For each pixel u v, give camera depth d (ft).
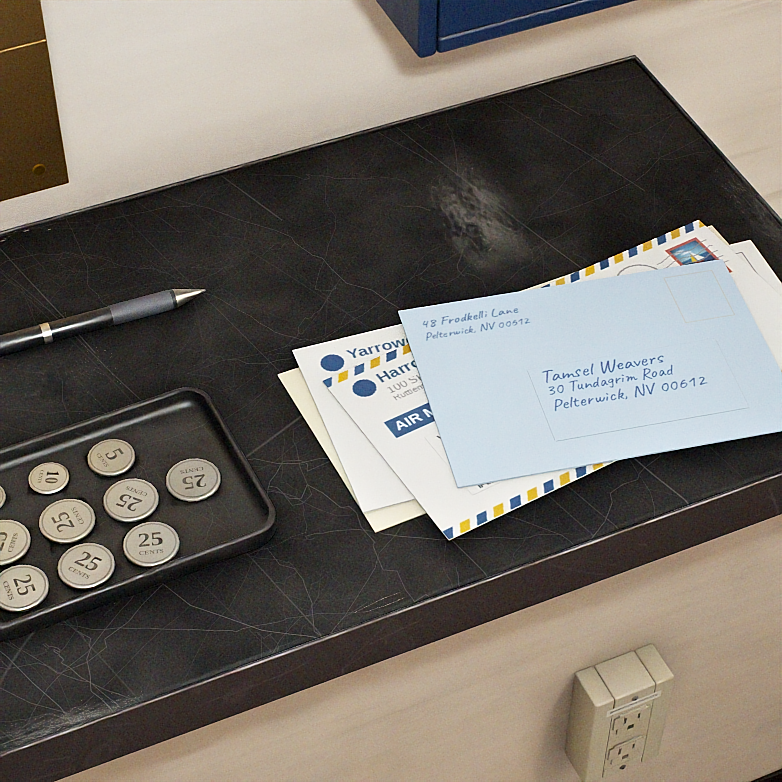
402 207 3.137
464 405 2.796
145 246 3.067
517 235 3.091
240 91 3.104
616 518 2.675
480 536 2.651
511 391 2.816
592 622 4.772
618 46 3.403
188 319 2.950
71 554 2.601
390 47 3.176
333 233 3.092
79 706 2.450
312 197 3.154
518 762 5.119
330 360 2.875
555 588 2.684
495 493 2.685
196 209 3.131
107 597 2.545
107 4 2.877
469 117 3.305
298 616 2.553
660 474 2.733
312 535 2.650
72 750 2.455
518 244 3.075
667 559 4.715
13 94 2.898
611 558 2.693
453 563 2.617
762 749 5.725
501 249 3.067
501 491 2.688
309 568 2.610
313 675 2.574
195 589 2.583
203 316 2.955
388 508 2.679
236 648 2.515
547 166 3.213
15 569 2.582
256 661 2.500
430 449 2.743
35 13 2.814
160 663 2.498
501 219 3.118
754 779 5.851
